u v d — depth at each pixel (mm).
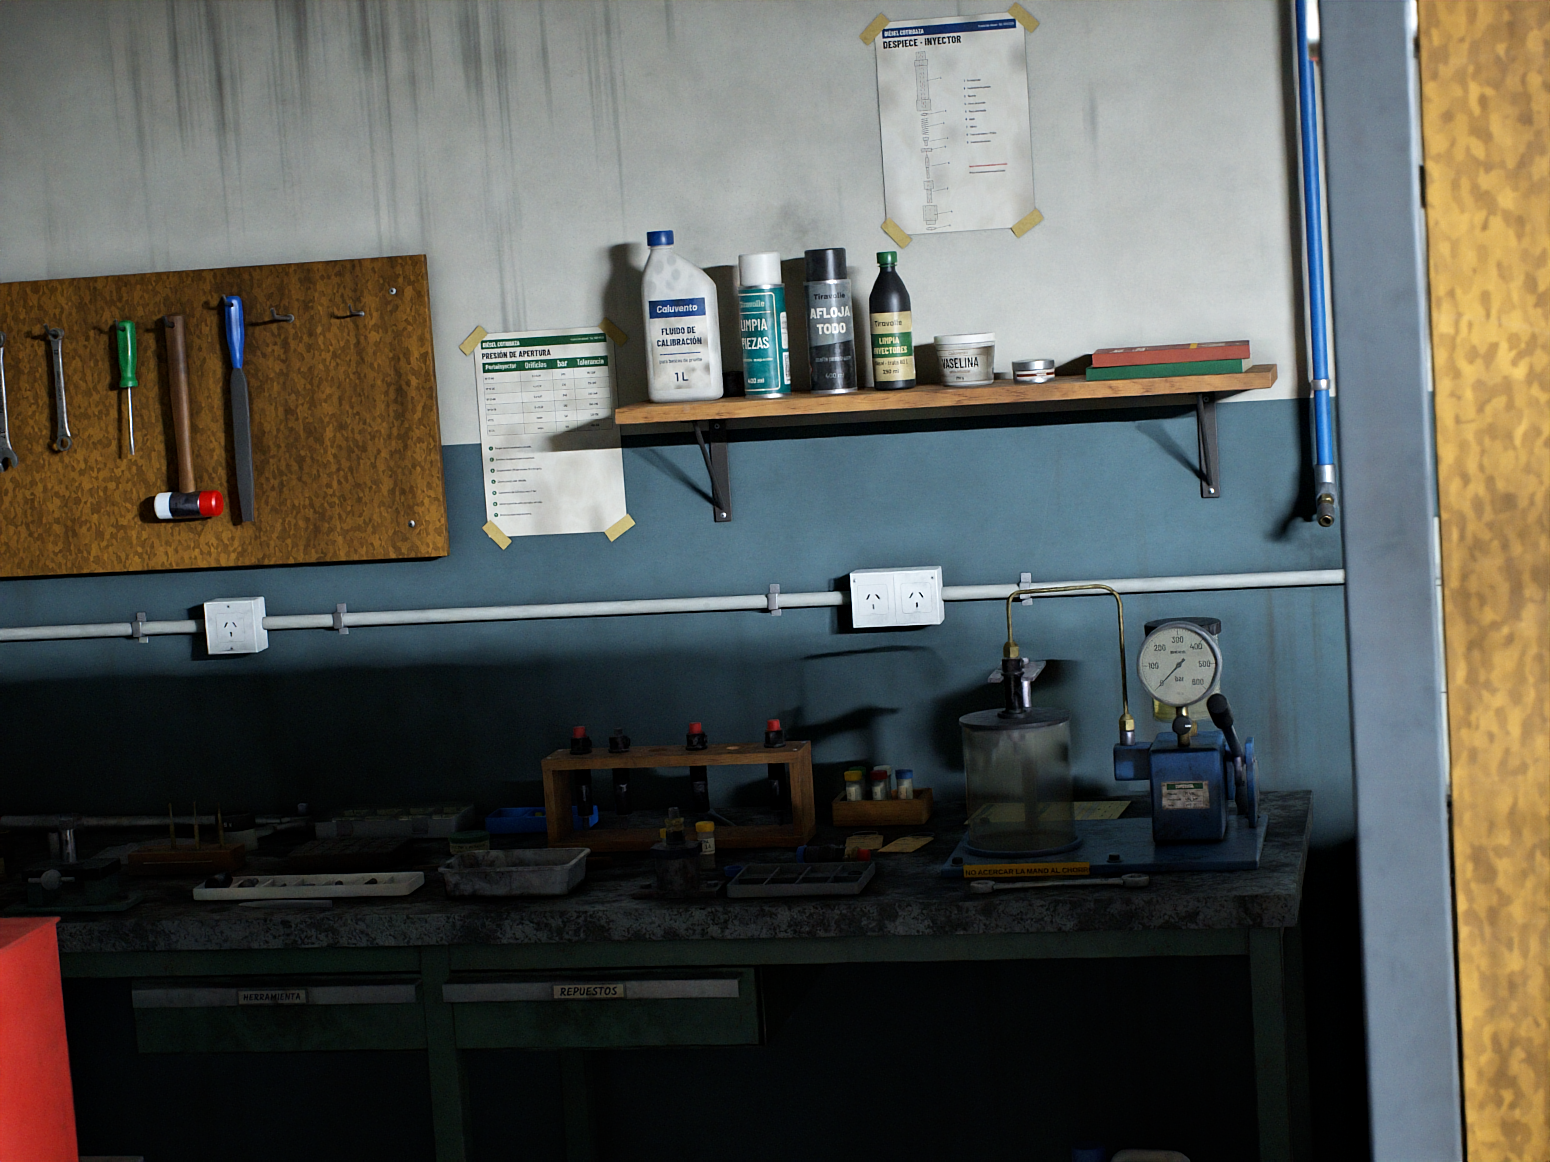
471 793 4693
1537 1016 1732
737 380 4473
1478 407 1697
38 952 2523
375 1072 4780
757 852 4257
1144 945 3849
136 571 4754
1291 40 4323
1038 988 4561
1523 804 1719
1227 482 4416
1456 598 1712
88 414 4697
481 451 4624
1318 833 4452
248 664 4737
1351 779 4434
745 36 4470
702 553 4577
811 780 4344
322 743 4730
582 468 4595
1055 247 4421
